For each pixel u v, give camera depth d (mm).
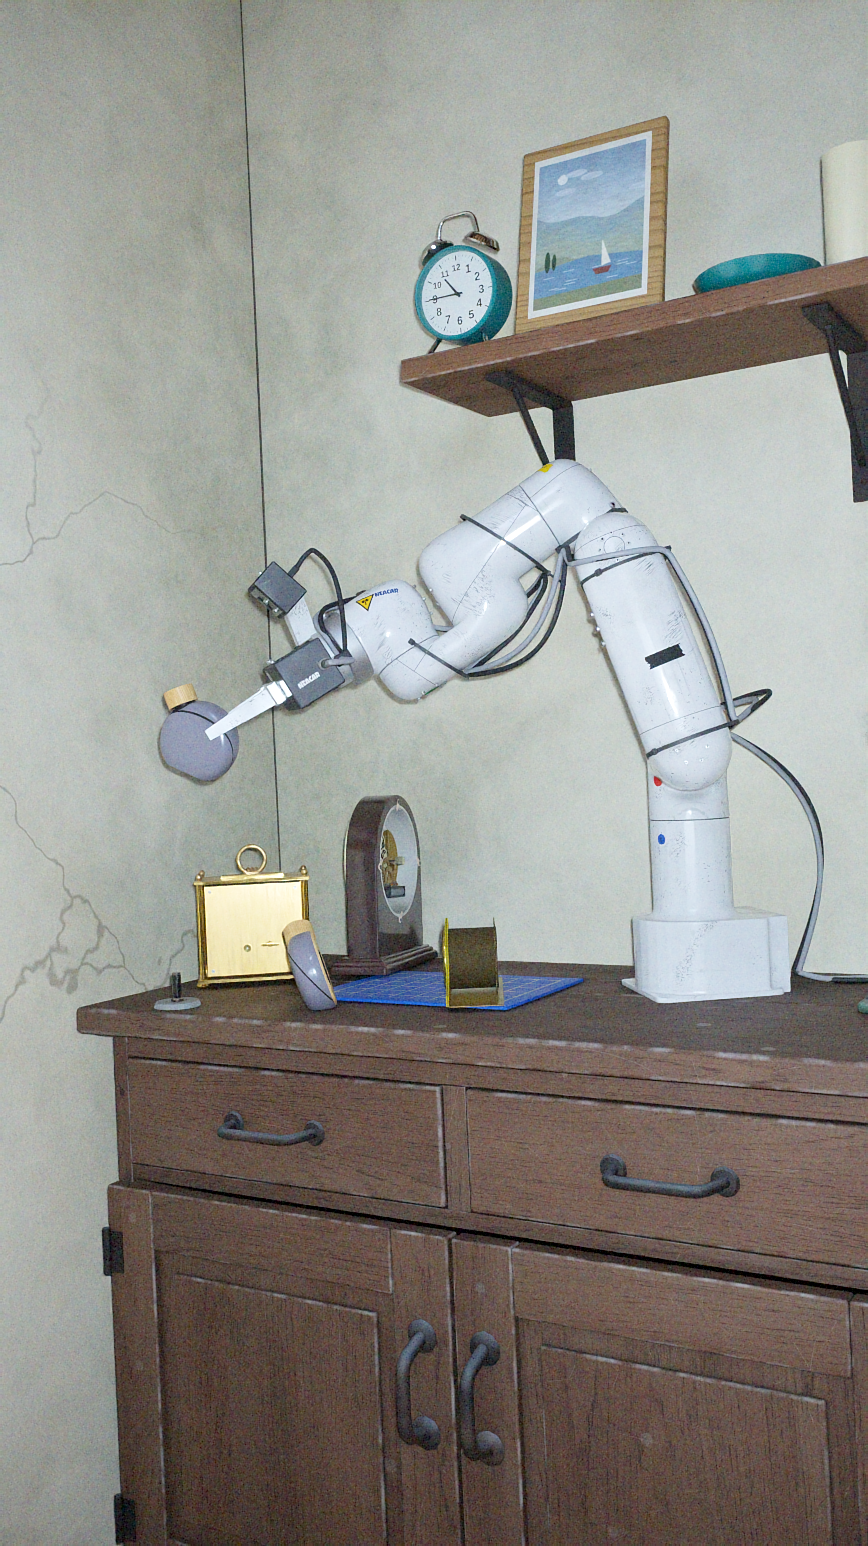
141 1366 1465
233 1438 1406
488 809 1693
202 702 1416
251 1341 1392
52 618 1524
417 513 1735
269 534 1855
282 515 1843
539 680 1653
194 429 1744
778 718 1507
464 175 1691
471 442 1693
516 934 1677
